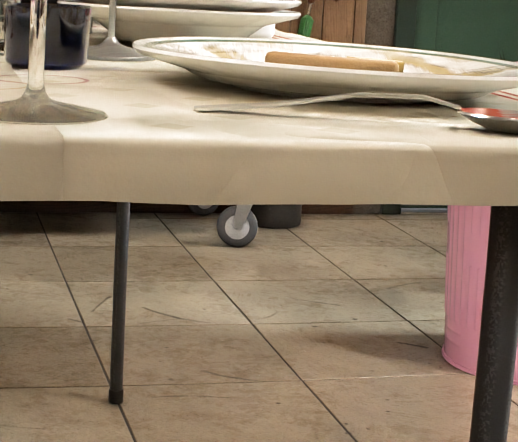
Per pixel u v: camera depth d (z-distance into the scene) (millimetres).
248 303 3033
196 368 2514
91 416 2204
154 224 3886
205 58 664
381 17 4149
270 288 3191
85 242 3577
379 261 3574
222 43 855
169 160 503
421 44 4271
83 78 750
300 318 2930
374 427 2240
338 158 523
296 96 710
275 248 3657
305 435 2182
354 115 635
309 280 3300
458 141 557
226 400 2337
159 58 699
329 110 651
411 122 621
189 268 3348
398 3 4137
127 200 502
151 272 3278
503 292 743
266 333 2791
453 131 596
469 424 2280
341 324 2900
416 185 534
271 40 886
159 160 502
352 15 4107
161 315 2880
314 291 3188
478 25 4327
